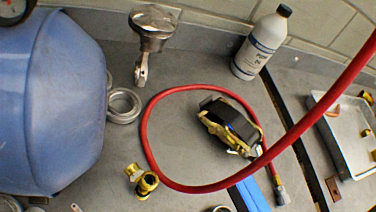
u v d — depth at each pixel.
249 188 0.422
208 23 0.589
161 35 0.355
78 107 0.184
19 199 0.270
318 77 0.846
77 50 0.193
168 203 0.358
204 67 0.608
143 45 0.365
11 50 0.143
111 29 0.517
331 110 0.724
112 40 0.546
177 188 0.341
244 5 0.557
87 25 0.491
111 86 0.452
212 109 0.453
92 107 0.199
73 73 0.182
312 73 0.844
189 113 0.492
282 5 0.483
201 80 0.571
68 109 0.176
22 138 0.146
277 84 0.691
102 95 0.217
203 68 0.604
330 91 0.186
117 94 0.435
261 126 0.548
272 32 0.505
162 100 0.487
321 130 0.616
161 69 0.544
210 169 0.426
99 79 0.211
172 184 0.349
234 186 0.415
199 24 0.566
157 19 0.360
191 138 0.454
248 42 0.564
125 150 0.389
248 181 0.431
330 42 0.739
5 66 0.138
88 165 0.226
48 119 0.160
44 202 0.279
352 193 0.523
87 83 0.194
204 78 0.580
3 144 0.139
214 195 0.395
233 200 0.398
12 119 0.139
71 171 0.202
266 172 0.468
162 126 0.447
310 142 0.582
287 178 0.477
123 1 0.486
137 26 0.342
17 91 0.141
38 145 0.156
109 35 0.530
